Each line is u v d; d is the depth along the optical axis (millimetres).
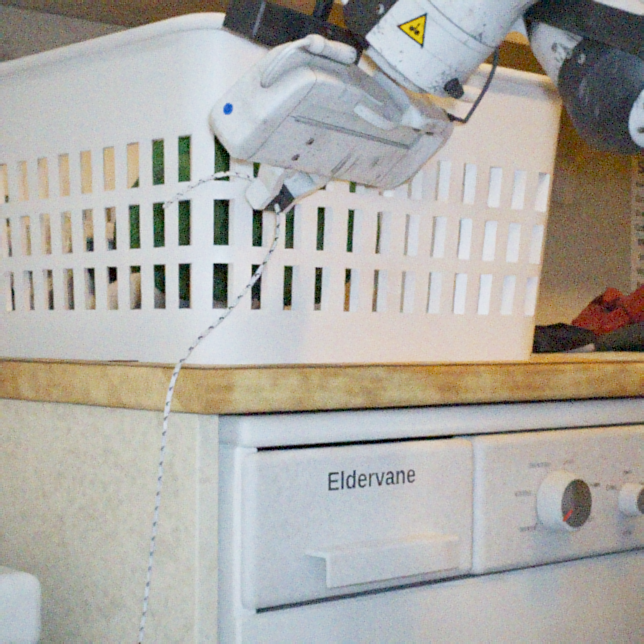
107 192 1102
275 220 1052
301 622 988
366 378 1016
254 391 946
